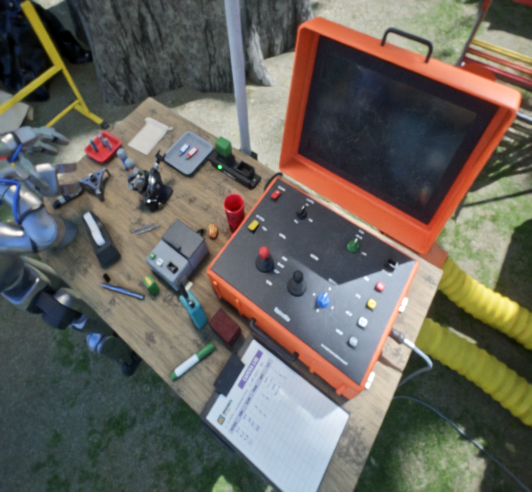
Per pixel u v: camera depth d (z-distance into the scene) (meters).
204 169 1.175
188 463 1.451
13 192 0.718
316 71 0.832
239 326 0.854
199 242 0.955
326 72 0.817
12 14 2.367
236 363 0.841
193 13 2.224
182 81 2.626
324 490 0.727
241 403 0.812
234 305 0.906
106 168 1.202
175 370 0.846
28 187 0.743
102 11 2.133
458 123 0.698
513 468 1.388
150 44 2.381
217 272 0.854
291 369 0.844
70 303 1.085
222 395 0.823
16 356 1.721
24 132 0.776
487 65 2.289
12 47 2.529
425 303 0.909
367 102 0.793
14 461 1.500
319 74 0.832
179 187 1.144
